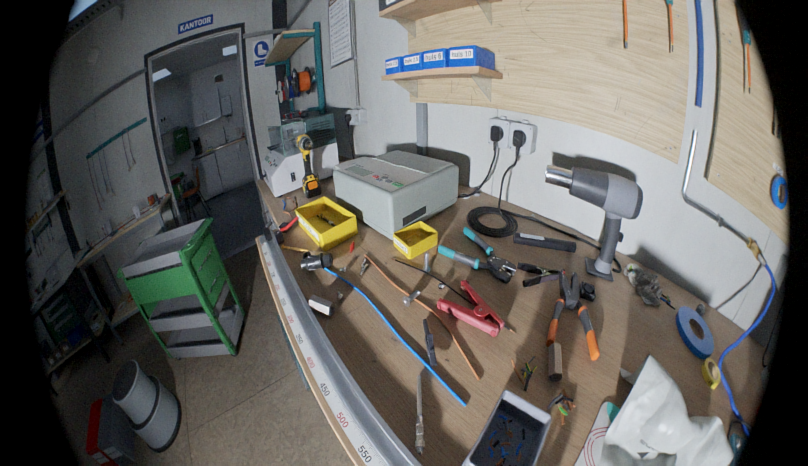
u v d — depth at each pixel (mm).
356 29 1046
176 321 904
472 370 292
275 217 839
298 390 1086
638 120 316
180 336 1135
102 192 809
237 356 1200
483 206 698
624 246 457
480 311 356
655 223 365
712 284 214
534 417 201
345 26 1095
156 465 408
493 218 648
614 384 218
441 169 639
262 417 915
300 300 408
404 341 339
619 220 351
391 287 442
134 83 843
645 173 363
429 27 678
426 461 201
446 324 365
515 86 546
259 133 2053
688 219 275
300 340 334
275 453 775
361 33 1027
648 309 300
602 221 501
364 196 589
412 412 252
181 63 2282
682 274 306
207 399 897
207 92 3270
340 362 299
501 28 504
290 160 986
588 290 366
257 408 950
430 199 616
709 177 184
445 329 357
